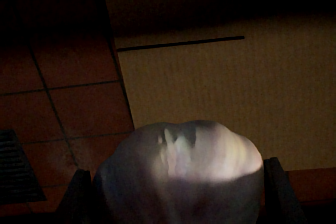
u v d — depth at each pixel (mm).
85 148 1722
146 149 253
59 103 1621
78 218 248
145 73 1543
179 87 1572
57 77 1568
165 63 1525
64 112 1641
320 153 1716
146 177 249
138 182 251
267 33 1471
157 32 1468
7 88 1591
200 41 1492
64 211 250
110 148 1721
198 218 251
